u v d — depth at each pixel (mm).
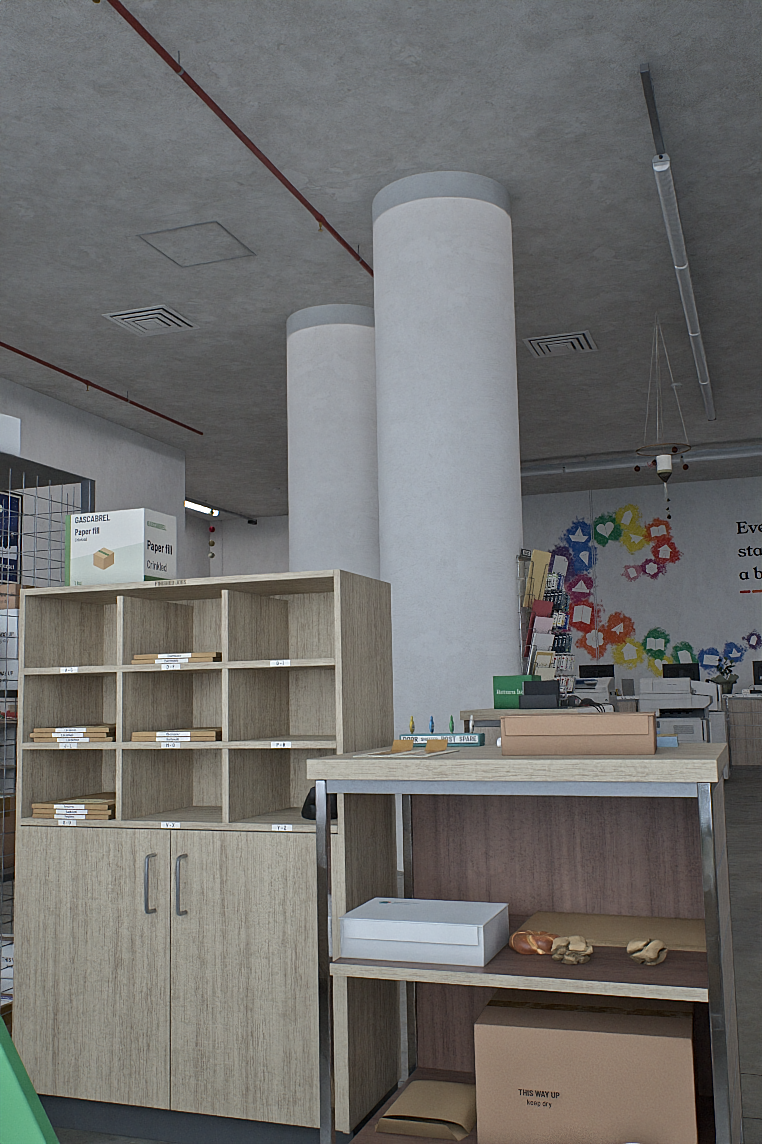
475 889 2610
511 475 6559
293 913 2413
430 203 6580
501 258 6697
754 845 7005
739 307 9077
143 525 2752
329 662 2446
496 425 6501
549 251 7836
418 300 6538
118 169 6490
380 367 6748
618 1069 2067
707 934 1906
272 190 6801
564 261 8025
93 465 11981
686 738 10016
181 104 5794
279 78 5569
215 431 12928
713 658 16347
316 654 2837
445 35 5235
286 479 15881
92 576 2790
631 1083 2058
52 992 2599
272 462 14707
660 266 8159
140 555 2746
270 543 19056
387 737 2701
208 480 15834
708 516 16586
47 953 2615
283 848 2437
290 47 5305
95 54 5329
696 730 9994
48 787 2790
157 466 13270
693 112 5984
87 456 11882
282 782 2779
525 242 7670
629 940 2229
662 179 6347
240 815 2549
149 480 13075
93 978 2566
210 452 14029
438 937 2116
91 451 11960
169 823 2540
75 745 2649
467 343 6480
